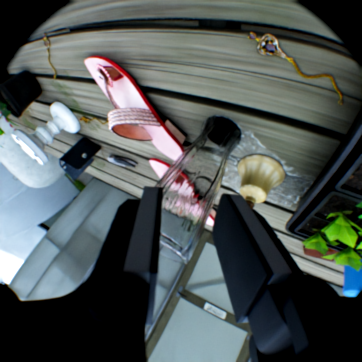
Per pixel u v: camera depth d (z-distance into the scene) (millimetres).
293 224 312
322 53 156
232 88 234
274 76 198
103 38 261
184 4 181
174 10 190
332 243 243
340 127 200
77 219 3203
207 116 288
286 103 214
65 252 2850
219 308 2275
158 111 332
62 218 3234
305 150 248
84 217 3217
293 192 321
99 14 230
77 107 456
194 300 2358
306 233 292
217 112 274
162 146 348
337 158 172
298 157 263
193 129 324
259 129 261
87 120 472
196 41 209
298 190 311
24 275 2628
